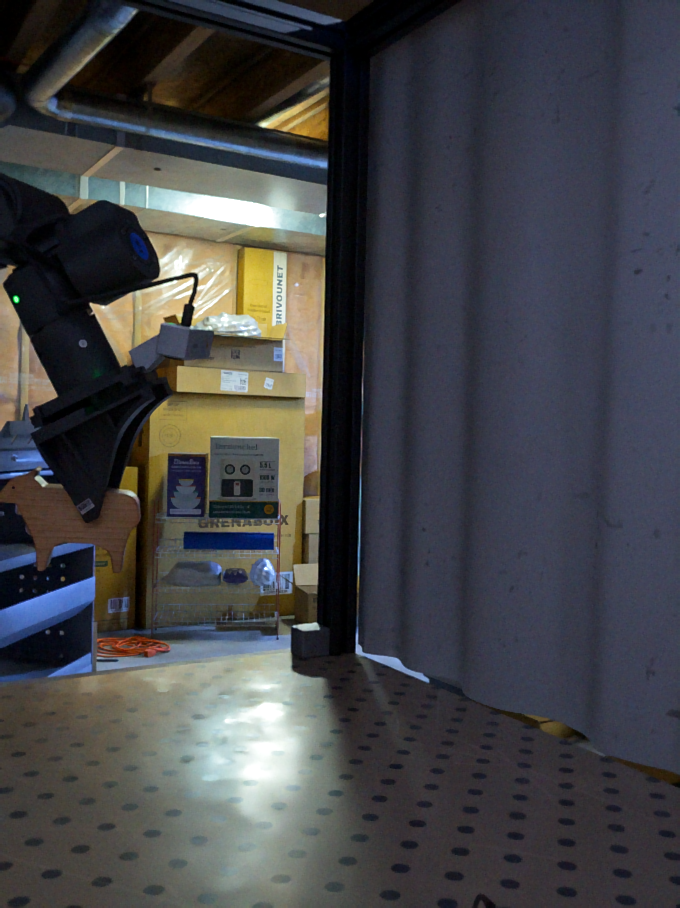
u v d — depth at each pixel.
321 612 1.193
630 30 0.826
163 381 0.767
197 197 4.669
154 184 4.090
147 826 0.659
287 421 5.238
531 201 0.939
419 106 1.117
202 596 4.988
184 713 0.922
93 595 2.754
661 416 0.798
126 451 0.772
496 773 0.779
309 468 5.702
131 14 2.643
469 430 1.035
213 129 3.616
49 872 0.588
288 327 5.599
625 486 0.821
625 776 0.779
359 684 1.043
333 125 1.183
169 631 4.791
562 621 0.919
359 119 1.174
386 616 1.176
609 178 0.856
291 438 5.254
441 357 1.081
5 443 2.169
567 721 0.911
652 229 0.804
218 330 4.983
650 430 0.804
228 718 0.909
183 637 4.662
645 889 0.584
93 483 0.735
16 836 0.638
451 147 1.070
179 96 4.262
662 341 0.797
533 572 0.941
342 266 1.165
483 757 0.816
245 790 0.729
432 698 0.994
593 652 0.865
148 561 4.821
